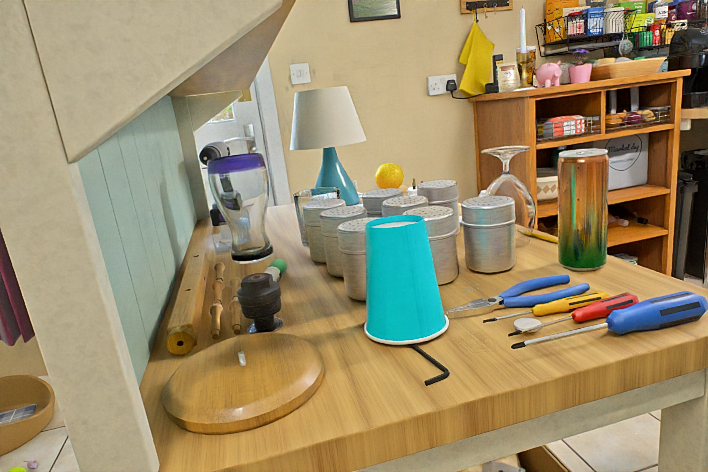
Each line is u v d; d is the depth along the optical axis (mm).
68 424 301
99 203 432
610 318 434
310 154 2233
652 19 2305
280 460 342
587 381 398
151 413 408
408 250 454
